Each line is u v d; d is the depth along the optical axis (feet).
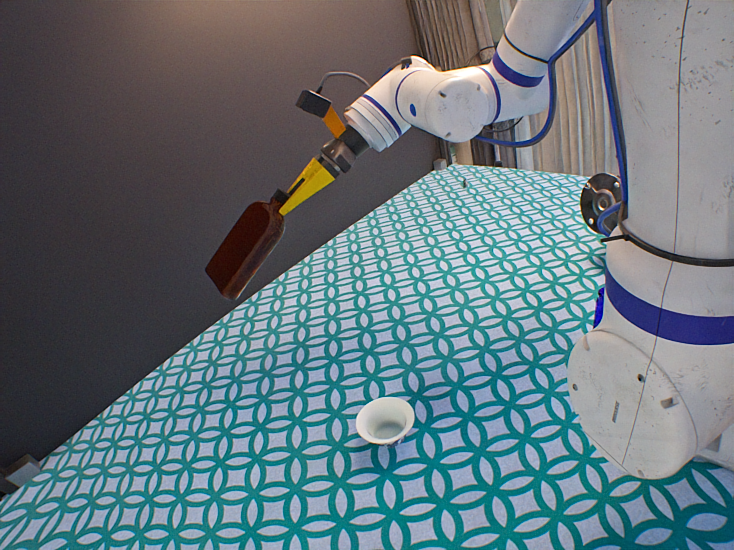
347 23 3.580
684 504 1.273
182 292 2.958
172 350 2.965
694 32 0.561
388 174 4.533
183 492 1.875
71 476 2.035
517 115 2.049
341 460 1.932
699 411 0.814
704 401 0.820
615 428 1.068
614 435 1.081
